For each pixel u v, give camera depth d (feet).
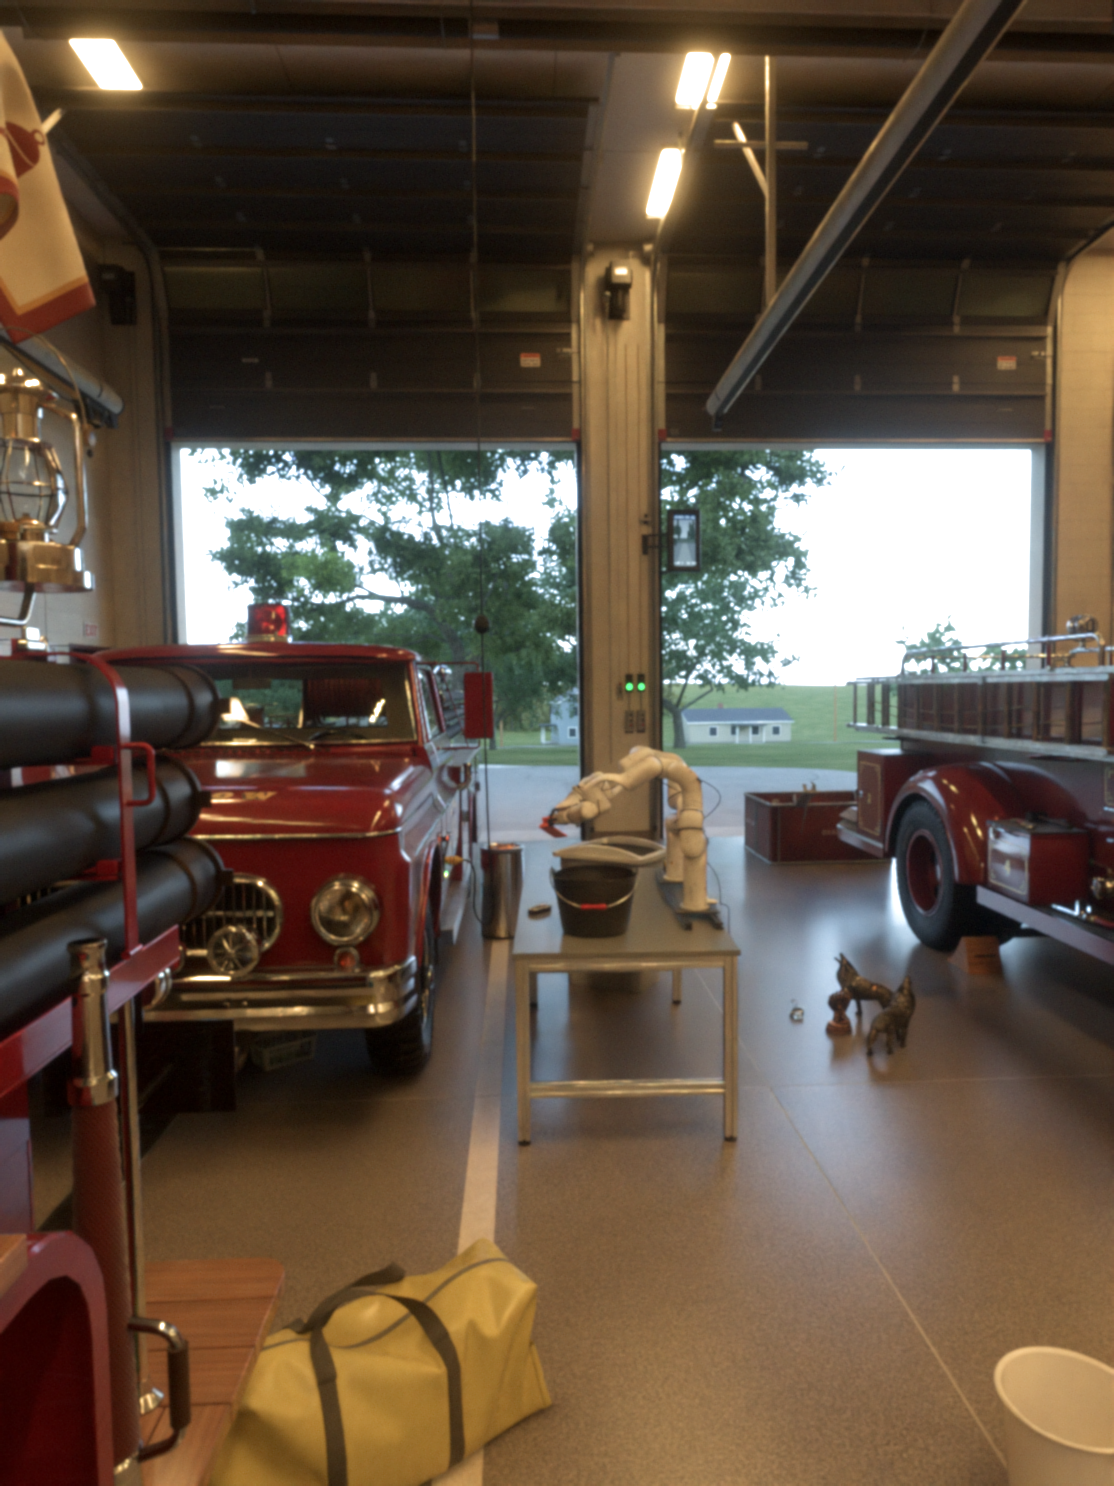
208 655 15.834
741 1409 7.193
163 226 29.876
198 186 27.875
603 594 33.970
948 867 18.672
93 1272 3.198
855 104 24.447
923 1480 6.531
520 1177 10.662
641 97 25.133
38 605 27.889
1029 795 18.114
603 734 34.276
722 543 91.134
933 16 20.274
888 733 23.778
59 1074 5.117
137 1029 5.102
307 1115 12.292
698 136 25.653
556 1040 14.821
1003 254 32.739
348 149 26.079
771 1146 11.313
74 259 5.221
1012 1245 9.257
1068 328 34.276
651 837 34.578
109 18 18.967
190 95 23.647
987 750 19.721
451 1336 6.648
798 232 30.928
